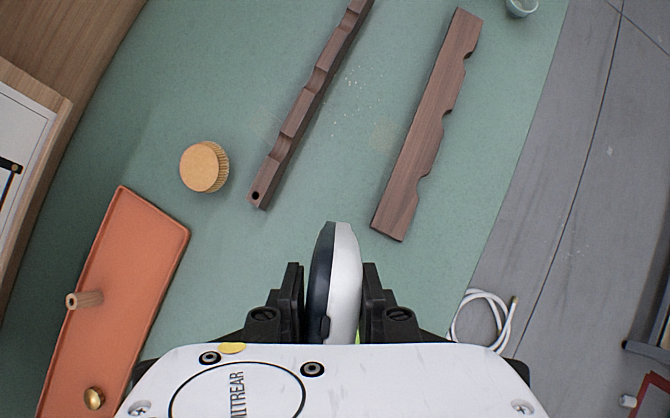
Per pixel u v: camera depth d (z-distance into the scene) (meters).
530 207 1.323
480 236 0.503
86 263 0.469
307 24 0.524
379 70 0.520
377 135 0.511
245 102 0.511
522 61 0.528
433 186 0.507
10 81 0.288
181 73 0.513
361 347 0.097
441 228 0.502
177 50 0.516
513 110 0.520
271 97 0.513
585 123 1.361
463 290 0.495
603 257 1.314
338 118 0.512
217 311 0.485
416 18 0.529
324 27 0.524
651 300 1.303
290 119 0.464
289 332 0.130
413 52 0.524
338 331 0.145
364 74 0.519
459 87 0.499
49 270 0.482
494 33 0.531
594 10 1.415
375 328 0.131
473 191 0.508
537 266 1.304
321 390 0.075
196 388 0.075
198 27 0.520
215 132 0.506
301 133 0.495
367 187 0.505
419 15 0.530
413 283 0.495
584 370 1.272
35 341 0.471
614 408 1.259
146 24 0.519
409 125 0.514
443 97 0.497
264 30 0.522
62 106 0.352
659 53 1.411
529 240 1.312
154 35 0.518
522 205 1.323
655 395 1.266
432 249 0.499
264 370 0.083
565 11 0.540
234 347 0.094
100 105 0.506
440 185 0.507
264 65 0.517
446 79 0.500
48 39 0.377
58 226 0.488
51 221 0.489
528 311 1.289
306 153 0.507
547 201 1.327
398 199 0.483
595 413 1.257
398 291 0.493
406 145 0.490
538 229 1.317
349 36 0.489
